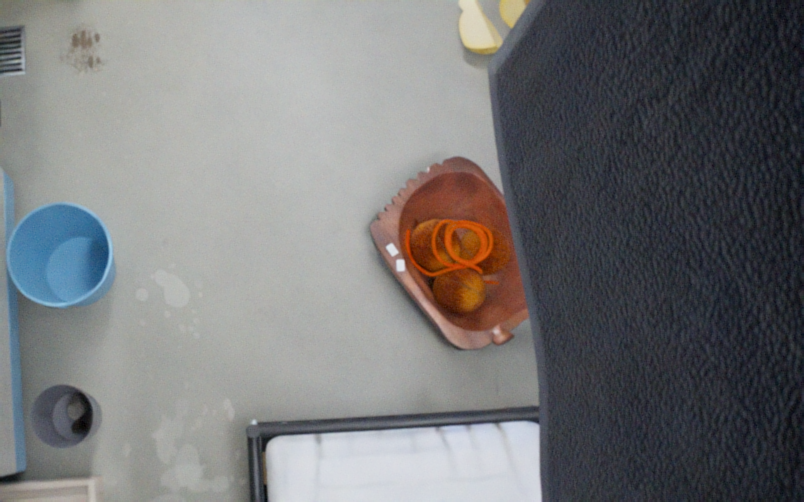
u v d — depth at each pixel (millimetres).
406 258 1999
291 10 2220
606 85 279
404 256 1991
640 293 276
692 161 231
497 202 2013
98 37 2209
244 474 2009
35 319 2077
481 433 1679
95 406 1928
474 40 2138
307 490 1648
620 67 267
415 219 2034
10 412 1894
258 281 2091
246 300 2083
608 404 308
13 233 1879
